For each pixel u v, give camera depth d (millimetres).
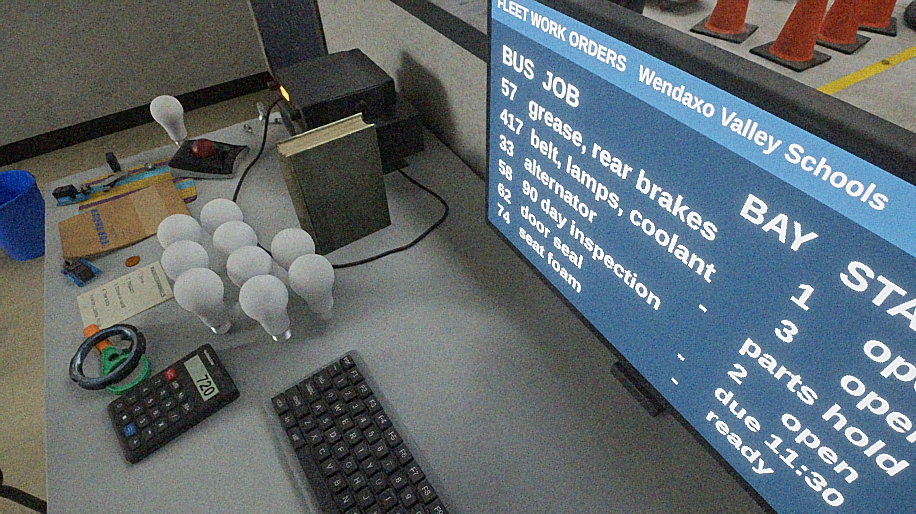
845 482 329
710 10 3499
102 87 2415
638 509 535
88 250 829
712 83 303
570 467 570
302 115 883
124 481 571
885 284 259
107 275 807
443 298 751
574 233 499
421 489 534
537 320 717
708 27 3217
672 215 375
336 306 747
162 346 704
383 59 1190
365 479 551
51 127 2403
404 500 527
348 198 781
